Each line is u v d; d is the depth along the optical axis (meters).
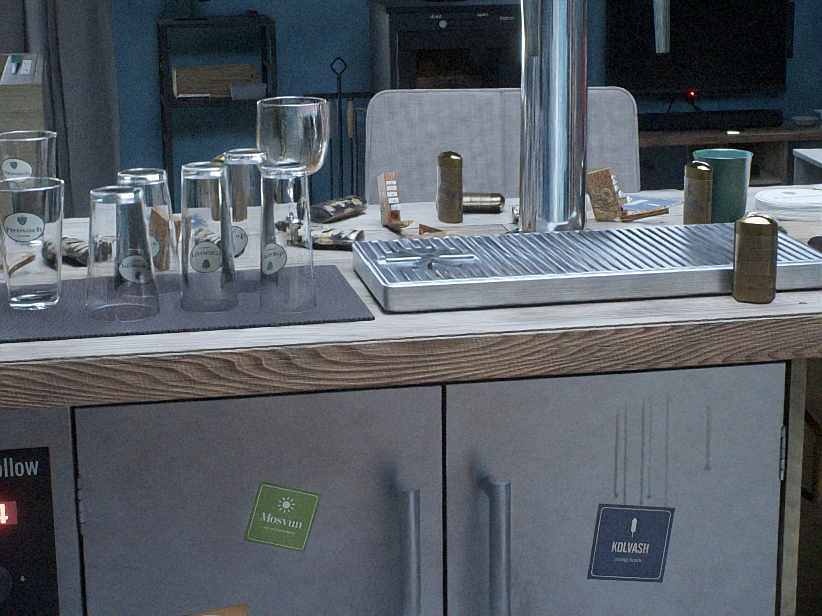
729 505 1.856
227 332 1.734
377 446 1.765
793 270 1.865
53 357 1.652
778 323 1.784
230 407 1.726
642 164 6.444
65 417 1.703
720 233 2.018
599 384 1.795
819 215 2.248
